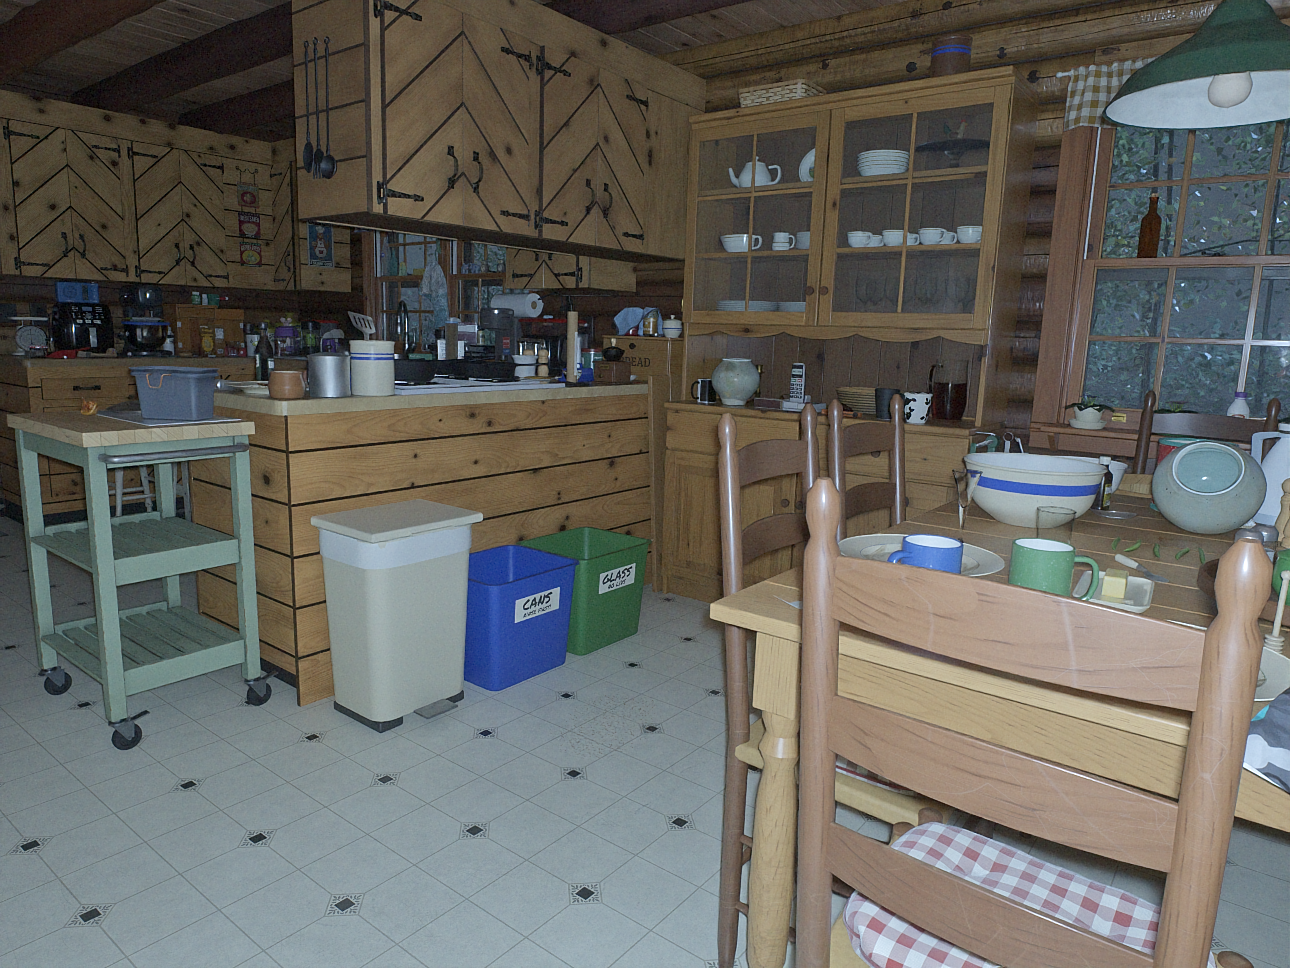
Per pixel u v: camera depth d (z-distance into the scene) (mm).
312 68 2570
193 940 1528
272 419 2385
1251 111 1453
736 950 1550
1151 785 918
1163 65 1282
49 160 4385
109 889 1656
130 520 2601
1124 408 2914
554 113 3006
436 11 2562
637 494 3658
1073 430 2859
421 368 2806
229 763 2152
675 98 3571
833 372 3498
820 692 786
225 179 5135
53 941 1510
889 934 899
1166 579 1365
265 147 5286
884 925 911
